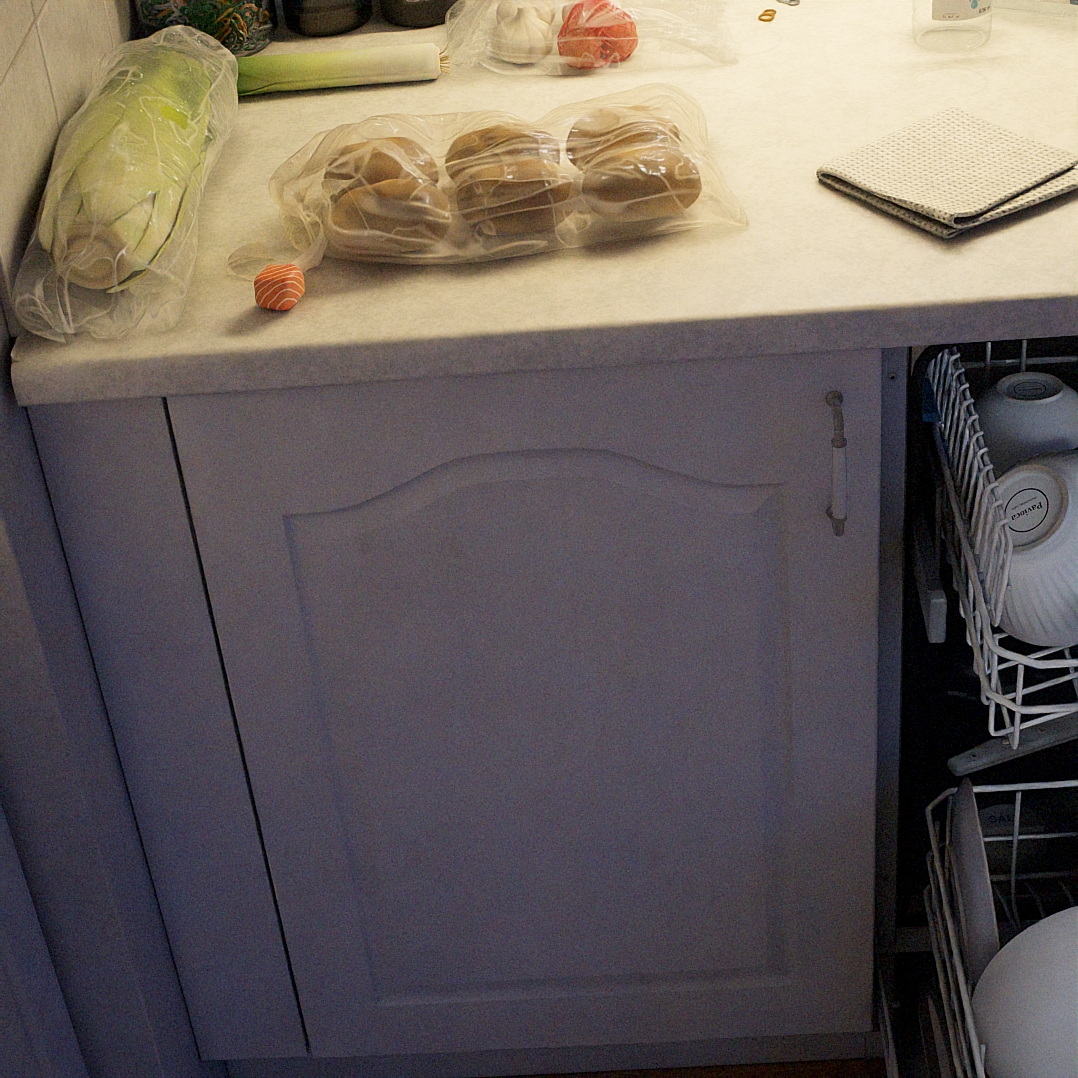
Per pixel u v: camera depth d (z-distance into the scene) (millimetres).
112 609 1585
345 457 1498
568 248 1496
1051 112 1611
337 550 1546
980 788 1721
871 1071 1962
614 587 1563
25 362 1431
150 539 1547
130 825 1697
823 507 1519
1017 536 1480
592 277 1459
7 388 1444
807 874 1733
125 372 1424
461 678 1615
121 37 1797
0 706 1519
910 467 1562
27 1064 1581
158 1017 1745
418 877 1739
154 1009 1734
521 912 1762
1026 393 1666
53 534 1534
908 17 1784
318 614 1585
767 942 1780
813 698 1623
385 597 1570
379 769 1670
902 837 1780
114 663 1615
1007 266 1423
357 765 1669
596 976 1806
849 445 1488
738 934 1774
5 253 1432
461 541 1540
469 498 1518
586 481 1508
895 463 1553
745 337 1403
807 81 1694
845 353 1444
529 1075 1986
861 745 1650
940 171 1519
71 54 1632
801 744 1650
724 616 1578
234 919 1776
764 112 1653
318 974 1808
